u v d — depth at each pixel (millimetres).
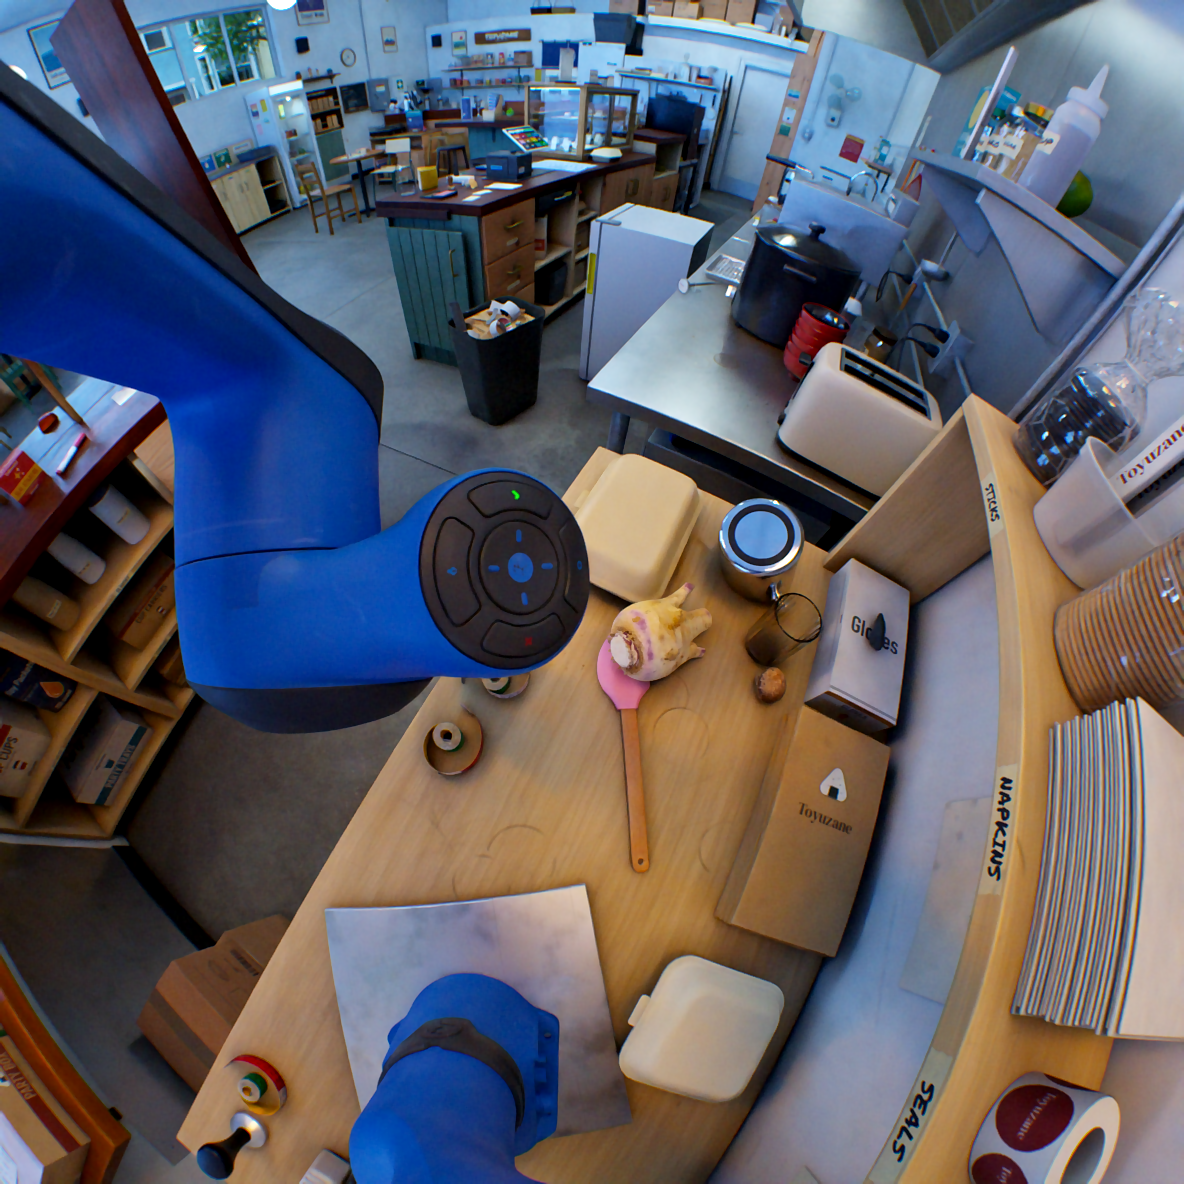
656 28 3121
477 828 447
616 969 383
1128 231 178
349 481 157
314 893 396
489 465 1871
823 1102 237
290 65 2833
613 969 383
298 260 3157
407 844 433
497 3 3460
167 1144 278
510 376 1782
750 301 870
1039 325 335
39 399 2335
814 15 926
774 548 490
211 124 2688
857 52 1638
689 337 909
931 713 443
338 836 1177
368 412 170
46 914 520
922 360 802
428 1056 220
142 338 72
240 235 3859
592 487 670
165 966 710
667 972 349
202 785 1190
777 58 2934
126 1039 426
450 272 1634
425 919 386
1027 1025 93
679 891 424
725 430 755
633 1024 324
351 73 3569
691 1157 268
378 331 2408
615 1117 290
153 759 1121
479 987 341
